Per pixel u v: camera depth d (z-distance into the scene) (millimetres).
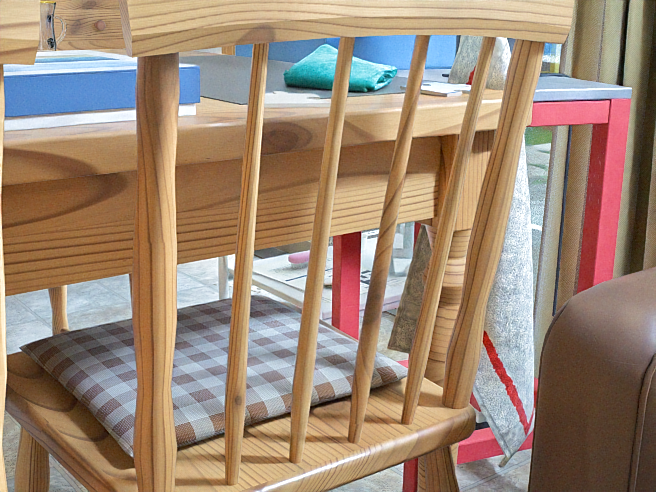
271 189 895
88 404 884
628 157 1723
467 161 792
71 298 2593
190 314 1086
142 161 619
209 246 866
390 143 976
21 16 493
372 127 885
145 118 603
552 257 1888
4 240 743
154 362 680
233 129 790
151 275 649
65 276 783
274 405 884
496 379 1126
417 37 705
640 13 1645
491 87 1092
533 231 3411
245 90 1009
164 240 642
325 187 709
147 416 699
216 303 1130
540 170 4579
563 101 1284
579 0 1744
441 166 1029
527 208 1098
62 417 895
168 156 619
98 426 879
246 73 1207
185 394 875
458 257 1070
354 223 971
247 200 668
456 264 1070
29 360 1029
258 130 646
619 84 1780
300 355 773
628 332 776
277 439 861
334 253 1556
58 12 2799
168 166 622
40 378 983
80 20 2847
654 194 1674
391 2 650
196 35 582
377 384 953
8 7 487
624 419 777
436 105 932
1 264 553
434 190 1033
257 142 650
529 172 4522
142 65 591
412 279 1234
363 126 878
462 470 1702
